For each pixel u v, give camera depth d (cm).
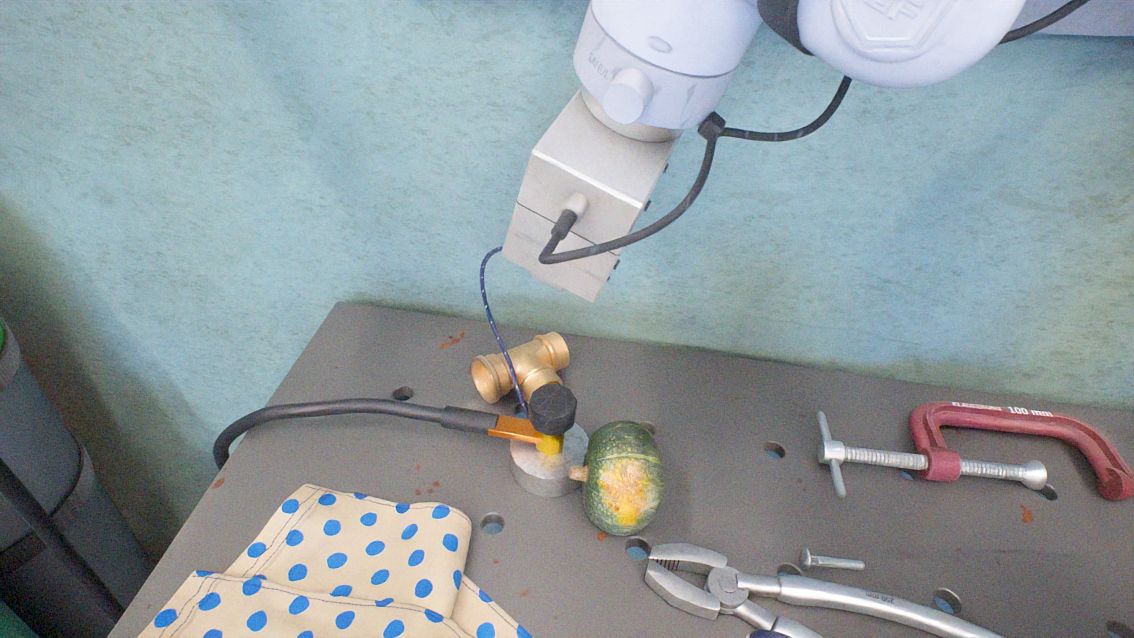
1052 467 52.2
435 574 40.8
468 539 43.9
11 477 43.7
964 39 21.7
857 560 44.5
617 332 63.2
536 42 47.6
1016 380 59.6
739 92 47.6
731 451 51.7
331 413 49.3
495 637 39.7
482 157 53.8
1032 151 47.1
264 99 53.7
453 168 54.8
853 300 57.0
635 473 41.4
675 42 27.9
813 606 42.5
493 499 47.3
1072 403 60.2
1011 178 48.5
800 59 45.7
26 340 77.3
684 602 41.0
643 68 29.1
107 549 79.2
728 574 42.3
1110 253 50.9
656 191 53.3
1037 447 53.7
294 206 59.7
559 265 34.5
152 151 58.4
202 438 84.1
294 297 66.7
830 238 53.6
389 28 48.6
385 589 40.8
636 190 30.5
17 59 54.9
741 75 46.9
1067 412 56.9
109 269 68.2
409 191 56.9
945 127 47.0
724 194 52.6
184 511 96.1
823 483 49.9
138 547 87.9
